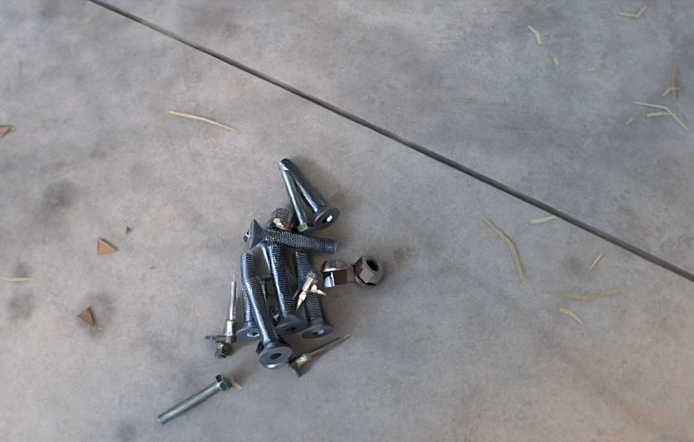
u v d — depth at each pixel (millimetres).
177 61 677
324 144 638
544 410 545
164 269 598
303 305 571
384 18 689
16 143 649
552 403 546
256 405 553
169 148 642
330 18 691
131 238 609
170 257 602
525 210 608
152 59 679
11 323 584
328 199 618
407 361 563
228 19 694
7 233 615
